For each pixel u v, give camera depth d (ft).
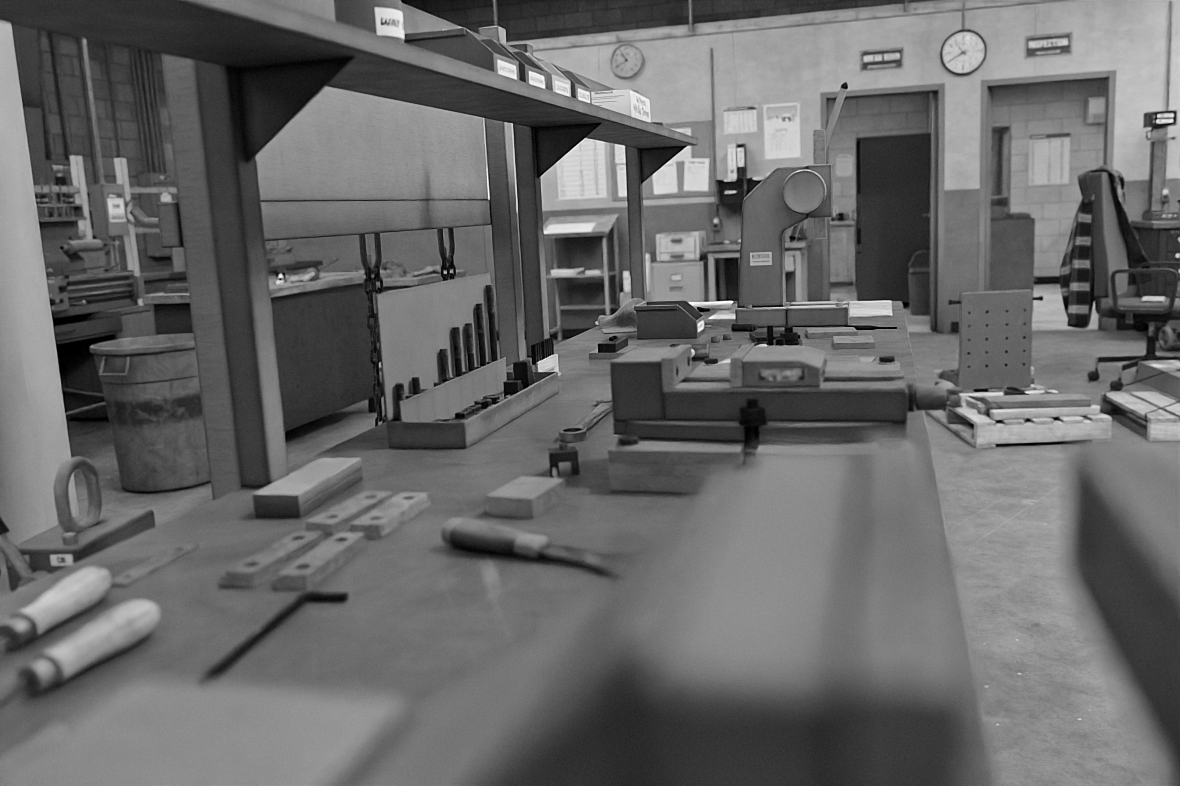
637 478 3.504
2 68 9.337
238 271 3.695
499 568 2.825
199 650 2.374
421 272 23.926
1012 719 7.726
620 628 0.501
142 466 15.627
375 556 2.979
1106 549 0.626
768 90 29.460
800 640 0.442
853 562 0.554
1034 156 42.031
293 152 5.346
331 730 0.798
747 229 7.987
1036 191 42.246
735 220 30.342
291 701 0.851
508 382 5.257
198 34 2.973
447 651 2.300
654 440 3.622
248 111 3.639
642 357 3.726
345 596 2.631
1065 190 41.958
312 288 18.716
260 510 3.430
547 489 3.359
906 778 0.392
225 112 3.598
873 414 3.455
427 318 4.768
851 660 0.407
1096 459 0.685
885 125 43.325
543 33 46.427
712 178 30.250
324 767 0.744
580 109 5.851
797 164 29.606
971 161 28.383
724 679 0.413
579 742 0.468
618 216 30.901
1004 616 9.603
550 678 0.596
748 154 29.916
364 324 20.932
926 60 28.236
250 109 3.636
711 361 5.245
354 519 3.295
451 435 4.313
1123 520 0.582
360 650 2.329
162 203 4.465
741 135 29.874
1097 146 41.372
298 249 34.264
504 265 8.073
